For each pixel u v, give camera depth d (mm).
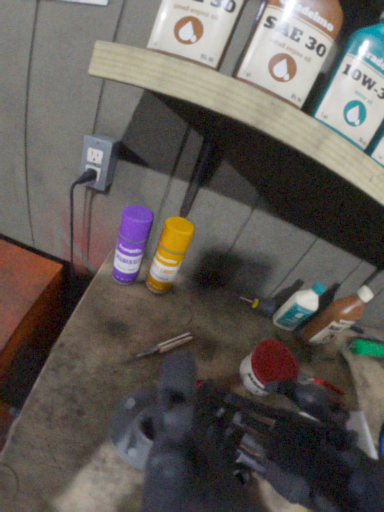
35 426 227
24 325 385
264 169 432
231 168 440
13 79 332
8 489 149
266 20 174
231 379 411
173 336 452
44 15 255
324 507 86
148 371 372
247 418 196
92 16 264
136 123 399
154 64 162
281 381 175
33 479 172
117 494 197
